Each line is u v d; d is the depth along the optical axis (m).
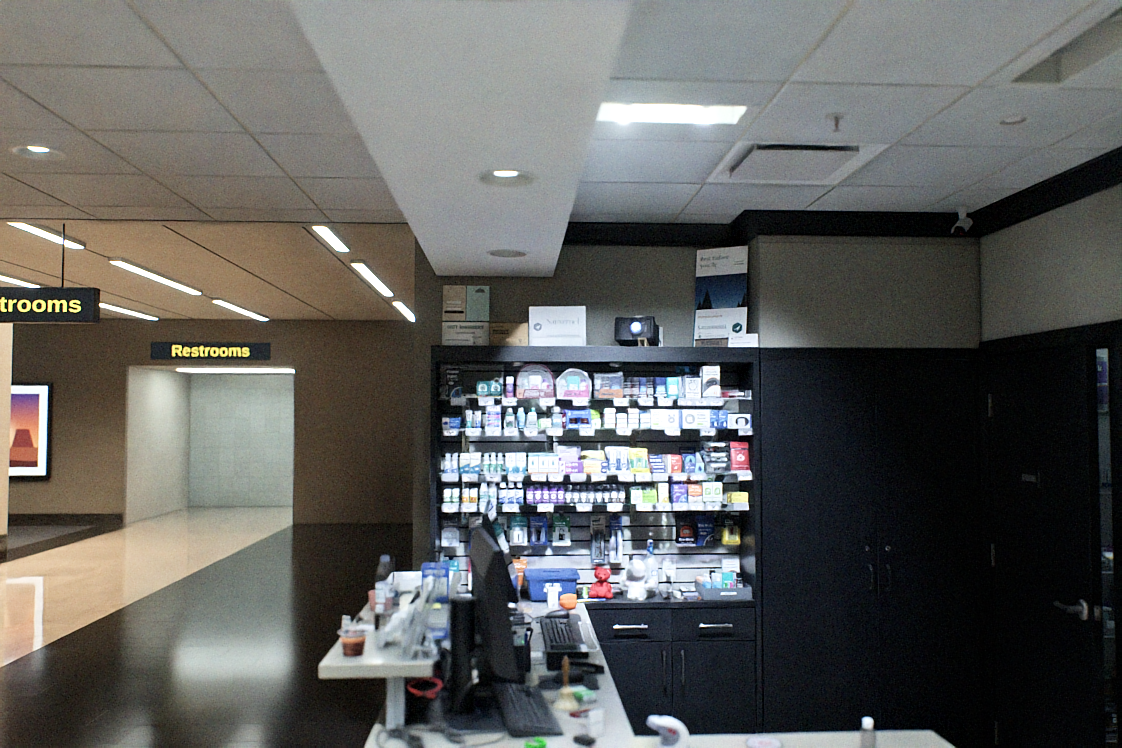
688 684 4.486
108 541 13.053
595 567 4.615
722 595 4.543
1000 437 4.447
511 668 2.526
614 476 4.815
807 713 4.514
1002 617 4.429
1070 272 3.908
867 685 4.539
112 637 7.390
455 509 4.455
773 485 4.552
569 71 1.966
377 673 2.607
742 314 4.720
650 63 2.640
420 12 1.679
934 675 4.561
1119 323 3.565
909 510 4.589
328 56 1.884
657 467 4.547
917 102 2.969
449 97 2.126
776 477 4.554
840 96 2.913
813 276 4.602
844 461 4.579
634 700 4.467
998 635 4.475
